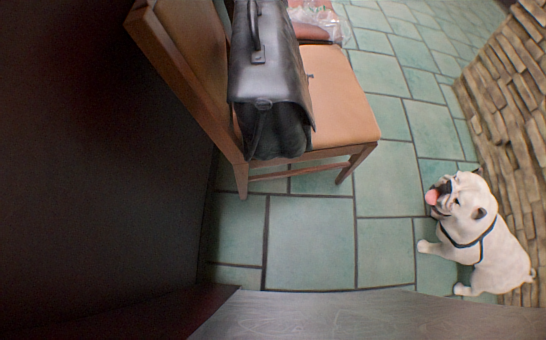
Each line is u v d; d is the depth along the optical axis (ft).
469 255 1.940
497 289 1.739
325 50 2.406
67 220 0.755
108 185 1.070
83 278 0.806
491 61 2.876
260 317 1.313
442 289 2.618
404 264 2.834
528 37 1.877
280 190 3.333
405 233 3.021
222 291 2.230
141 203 1.423
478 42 5.381
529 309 0.584
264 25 1.303
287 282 2.809
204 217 2.865
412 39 4.986
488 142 3.219
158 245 1.649
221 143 1.620
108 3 0.826
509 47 2.306
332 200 3.260
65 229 0.737
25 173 0.536
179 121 2.010
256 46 1.153
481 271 2.038
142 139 1.412
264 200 3.275
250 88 1.106
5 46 0.363
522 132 2.359
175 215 2.001
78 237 0.816
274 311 1.489
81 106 0.821
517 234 2.293
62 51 0.637
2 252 0.399
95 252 0.926
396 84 4.215
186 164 2.252
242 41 1.237
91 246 0.901
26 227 0.526
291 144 1.497
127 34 1.062
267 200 3.285
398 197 3.251
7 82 0.411
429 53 4.769
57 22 0.561
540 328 0.374
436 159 3.524
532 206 2.095
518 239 2.245
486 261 1.851
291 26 1.723
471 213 1.840
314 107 2.032
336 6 5.499
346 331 1.020
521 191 2.347
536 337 0.339
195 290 2.081
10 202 0.462
